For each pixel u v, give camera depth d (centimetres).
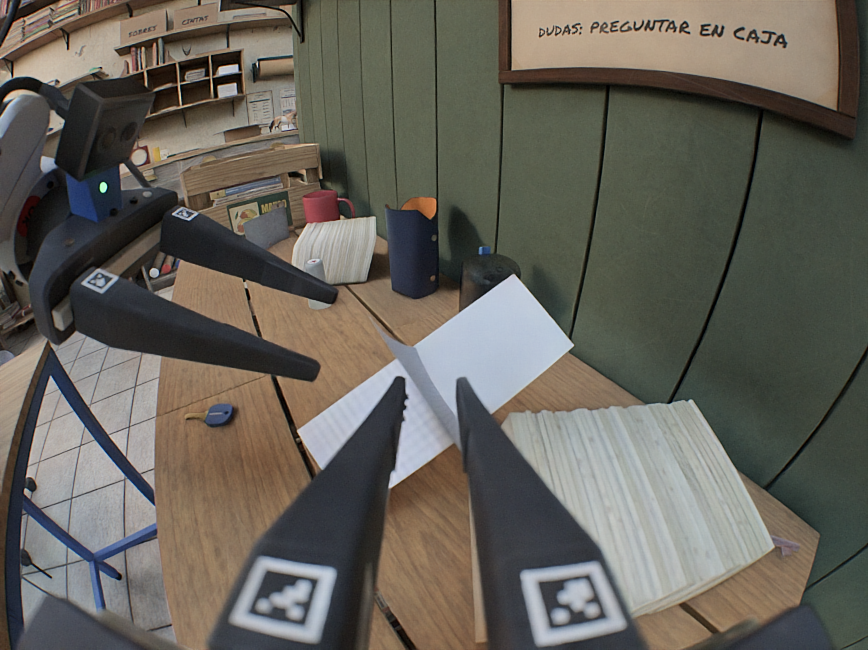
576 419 20.8
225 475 24.6
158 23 132.0
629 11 17.6
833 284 13.6
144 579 56.6
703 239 22.3
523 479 7.2
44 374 31.3
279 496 23.5
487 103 36.4
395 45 46.2
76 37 101.5
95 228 11.0
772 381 19.5
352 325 44.0
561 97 28.2
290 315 46.4
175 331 11.8
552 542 5.1
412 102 48.5
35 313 8.3
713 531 13.0
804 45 8.3
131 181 159.8
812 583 14.4
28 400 24.6
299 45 84.5
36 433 86.9
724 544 12.2
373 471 7.5
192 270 63.3
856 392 12.7
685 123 19.8
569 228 33.9
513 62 29.6
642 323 29.9
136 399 114.7
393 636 15.4
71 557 52.1
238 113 223.8
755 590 13.5
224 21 160.3
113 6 100.1
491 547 5.6
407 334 42.2
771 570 14.2
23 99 5.5
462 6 32.1
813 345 15.9
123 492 77.7
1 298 142.8
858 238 11.0
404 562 19.8
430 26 38.1
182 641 12.5
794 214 15.0
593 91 25.2
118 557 59.0
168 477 23.4
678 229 23.9
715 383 24.5
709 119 18.0
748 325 20.7
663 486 16.1
